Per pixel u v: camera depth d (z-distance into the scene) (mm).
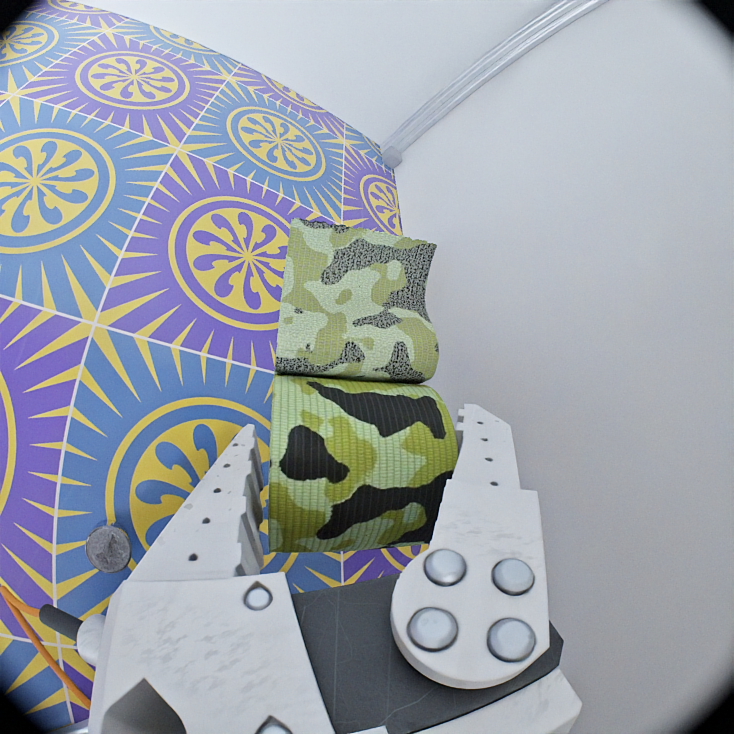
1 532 71
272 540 78
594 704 93
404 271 116
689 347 118
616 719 79
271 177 230
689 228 122
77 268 123
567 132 192
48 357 106
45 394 101
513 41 224
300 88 296
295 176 249
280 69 272
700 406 109
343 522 80
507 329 208
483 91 274
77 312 120
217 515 63
